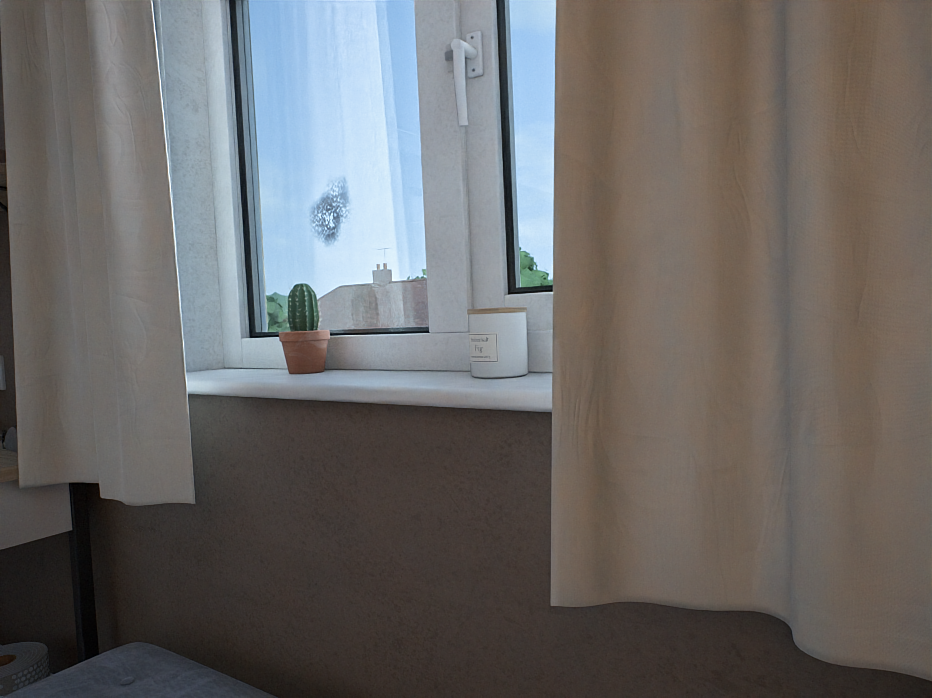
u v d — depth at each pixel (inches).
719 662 27.64
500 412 32.82
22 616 65.91
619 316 25.09
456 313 42.31
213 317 55.38
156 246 42.45
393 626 37.86
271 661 44.30
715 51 22.57
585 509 24.99
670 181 23.74
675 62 23.14
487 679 34.40
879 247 20.04
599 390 24.94
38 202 48.83
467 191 42.01
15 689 53.38
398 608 37.55
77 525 52.51
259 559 44.26
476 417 33.64
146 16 41.95
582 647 31.17
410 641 37.21
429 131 42.50
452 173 41.73
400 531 37.06
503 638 33.66
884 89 19.86
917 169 19.41
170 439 42.79
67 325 49.76
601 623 30.54
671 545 24.96
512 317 36.60
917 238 19.49
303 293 46.20
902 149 19.69
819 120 19.97
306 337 45.49
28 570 64.40
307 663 42.27
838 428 20.33
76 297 48.31
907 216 19.68
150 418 42.72
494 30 40.46
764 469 23.99
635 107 24.59
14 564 66.11
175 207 52.59
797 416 21.25
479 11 40.67
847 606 20.57
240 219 54.69
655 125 24.20
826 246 20.11
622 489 25.44
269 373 48.09
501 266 41.10
